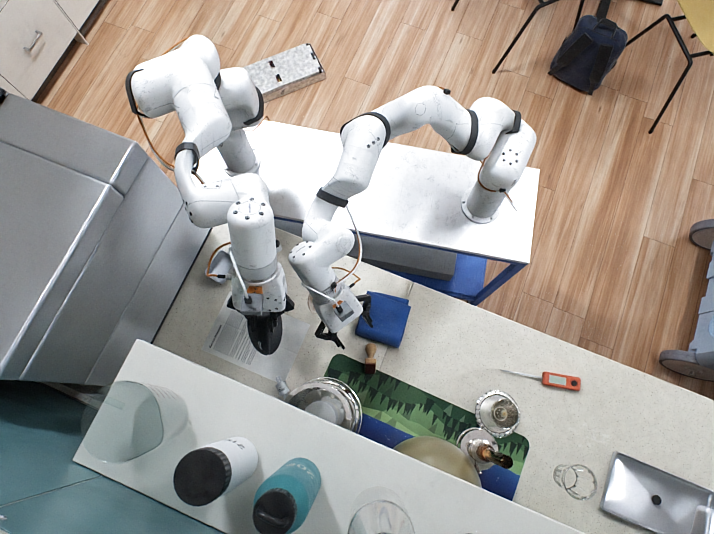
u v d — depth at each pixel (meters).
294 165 1.564
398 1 2.735
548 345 1.356
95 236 0.941
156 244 1.168
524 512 0.794
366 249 2.004
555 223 2.370
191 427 0.833
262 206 0.798
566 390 1.323
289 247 1.439
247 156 1.485
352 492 0.804
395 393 1.321
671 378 2.168
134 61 2.638
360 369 1.339
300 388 1.055
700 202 2.395
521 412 1.308
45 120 0.969
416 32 2.678
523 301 2.266
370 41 2.664
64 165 0.946
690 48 2.639
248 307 0.848
